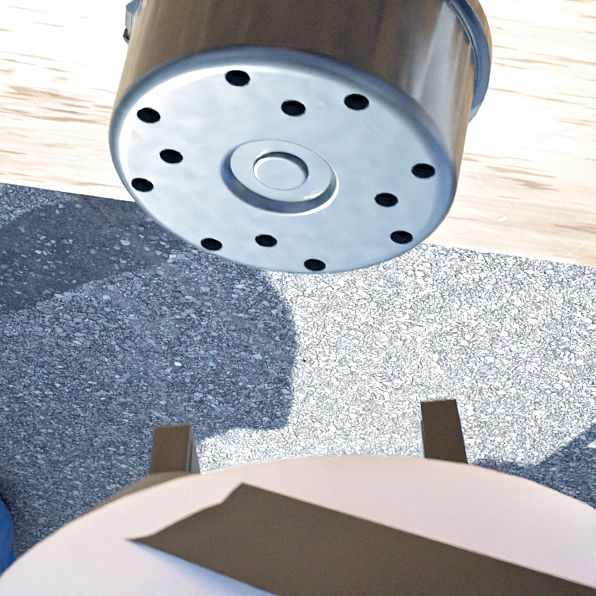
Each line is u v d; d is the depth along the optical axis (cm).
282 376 188.4
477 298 169.2
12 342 191.6
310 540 13.0
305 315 176.9
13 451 215.2
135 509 14.7
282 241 28.7
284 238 28.6
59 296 181.6
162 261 172.6
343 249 28.6
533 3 31.5
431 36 26.3
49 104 36.4
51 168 38.4
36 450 213.9
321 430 197.5
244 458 206.6
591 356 174.8
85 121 36.7
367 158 26.4
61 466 216.6
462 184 36.5
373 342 179.3
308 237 28.5
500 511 14.1
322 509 13.5
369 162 26.5
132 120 26.5
